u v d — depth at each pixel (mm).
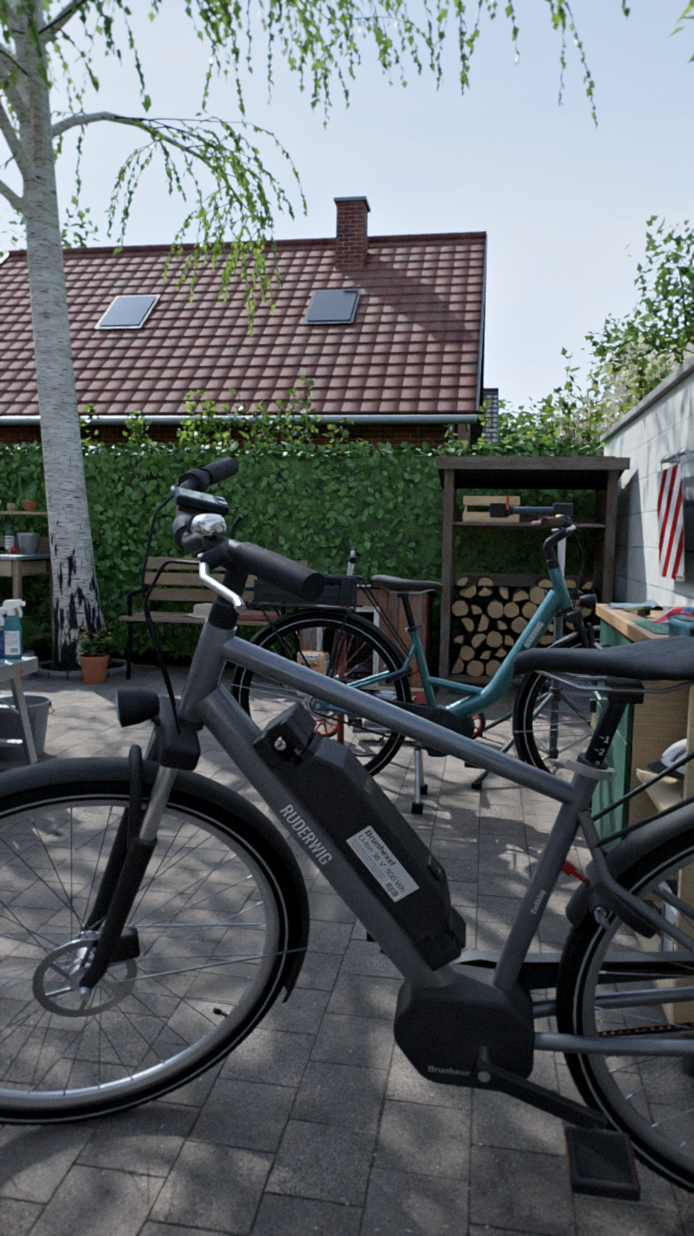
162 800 1163
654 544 4272
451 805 3123
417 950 1218
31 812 1182
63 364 5546
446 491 5151
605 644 2359
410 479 5870
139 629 6289
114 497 6217
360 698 1152
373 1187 1294
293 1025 1713
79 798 1183
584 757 1132
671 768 1170
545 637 5282
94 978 1249
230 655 1159
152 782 1203
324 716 3116
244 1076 1550
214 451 6003
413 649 3059
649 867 1135
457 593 5875
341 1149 1372
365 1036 1680
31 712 3608
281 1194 1278
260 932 2106
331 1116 1449
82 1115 1410
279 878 1343
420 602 5104
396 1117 1449
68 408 5586
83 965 1269
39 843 2674
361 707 1149
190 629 6179
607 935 1181
